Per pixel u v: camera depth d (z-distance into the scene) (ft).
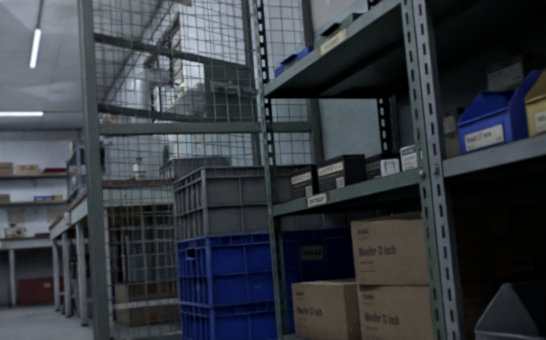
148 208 17.570
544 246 5.100
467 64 6.608
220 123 9.113
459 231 4.849
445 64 6.836
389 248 5.248
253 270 7.411
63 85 25.533
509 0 4.953
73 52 21.796
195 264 7.798
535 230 5.088
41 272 32.125
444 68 6.853
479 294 4.869
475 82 6.508
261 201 7.542
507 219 5.004
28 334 14.734
